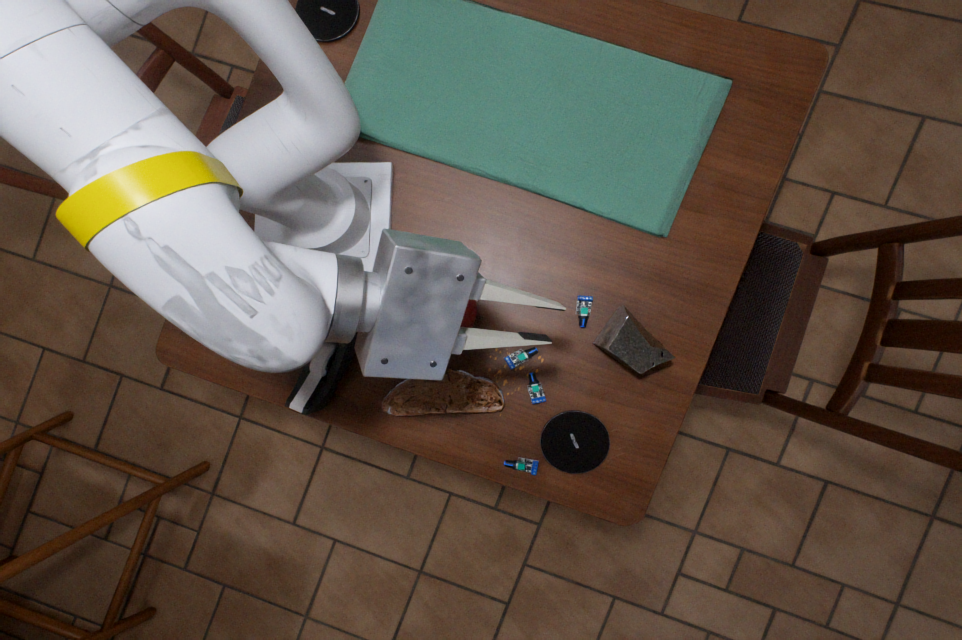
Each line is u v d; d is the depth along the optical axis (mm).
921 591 1387
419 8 735
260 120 467
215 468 1567
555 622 1475
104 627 1402
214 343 308
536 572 1480
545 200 736
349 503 1529
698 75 709
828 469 1407
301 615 1546
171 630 1582
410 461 1512
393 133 746
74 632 1376
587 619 1467
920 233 768
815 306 1408
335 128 468
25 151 273
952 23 1377
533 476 738
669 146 710
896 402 1390
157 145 283
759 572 1424
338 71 763
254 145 467
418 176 752
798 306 980
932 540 1384
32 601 1623
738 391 990
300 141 470
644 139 715
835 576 1406
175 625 1580
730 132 712
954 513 1379
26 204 1621
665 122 712
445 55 742
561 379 735
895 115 1389
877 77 1393
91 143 269
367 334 421
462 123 739
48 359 1617
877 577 1396
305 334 325
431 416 752
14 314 1626
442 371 443
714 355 979
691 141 708
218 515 1567
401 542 1515
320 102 436
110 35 330
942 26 1379
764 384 986
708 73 709
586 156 723
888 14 1391
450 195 748
